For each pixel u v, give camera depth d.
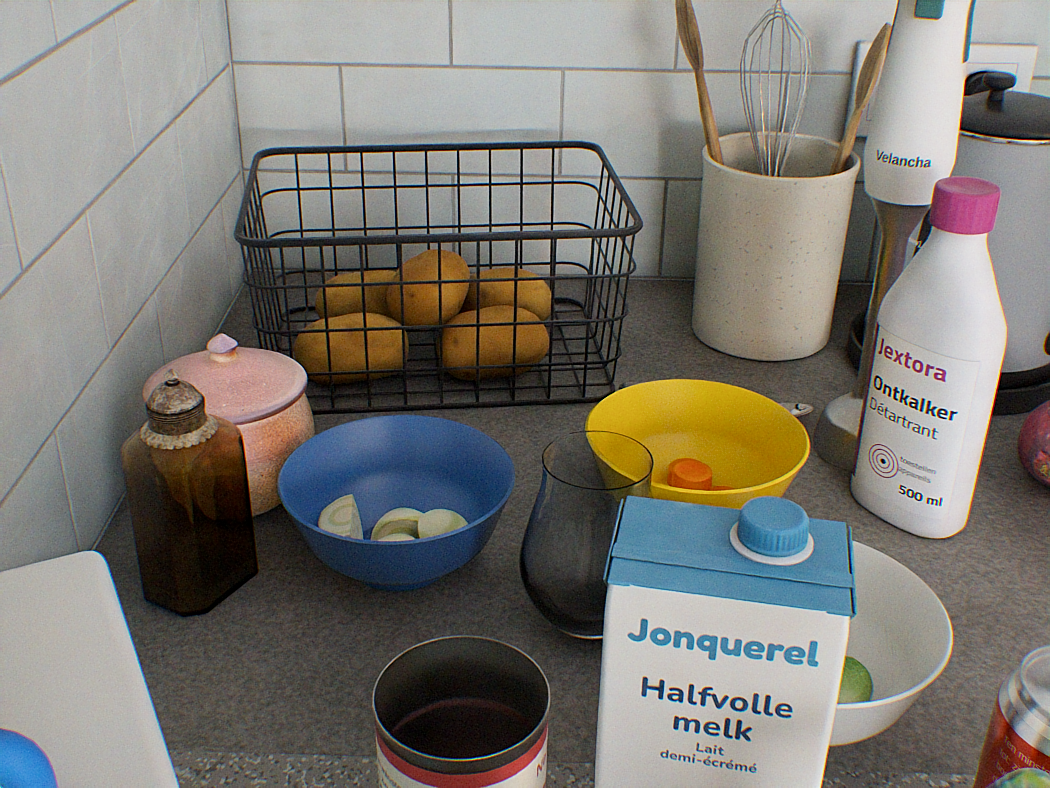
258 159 1.010
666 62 1.069
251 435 0.762
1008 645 0.705
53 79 0.695
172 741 0.631
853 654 0.673
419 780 0.486
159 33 0.881
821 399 0.963
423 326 0.898
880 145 0.771
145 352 0.867
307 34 1.066
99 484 0.783
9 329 0.645
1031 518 0.820
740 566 0.451
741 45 1.060
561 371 1.000
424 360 1.005
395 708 0.536
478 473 0.785
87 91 0.746
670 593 0.441
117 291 0.807
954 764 0.623
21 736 0.242
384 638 0.704
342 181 1.131
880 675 0.654
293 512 0.702
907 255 0.945
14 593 0.322
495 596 0.739
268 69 1.082
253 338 1.047
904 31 0.739
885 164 0.771
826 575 0.447
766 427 0.828
